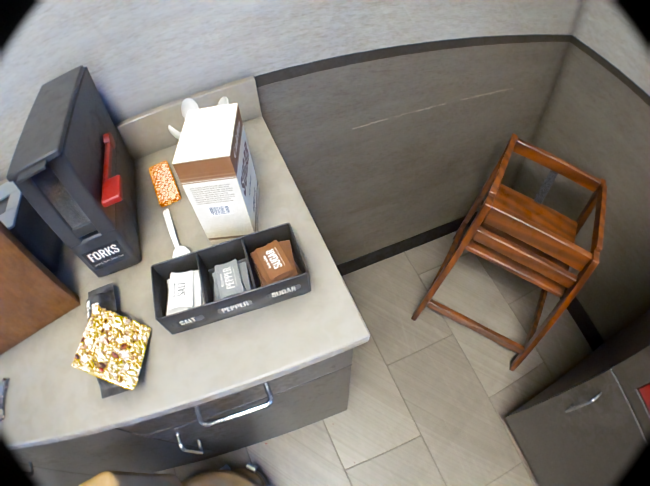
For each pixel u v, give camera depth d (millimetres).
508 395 1268
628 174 944
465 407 1260
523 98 1123
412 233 1564
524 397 1255
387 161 1130
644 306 998
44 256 541
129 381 436
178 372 484
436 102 1000
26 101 524
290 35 687
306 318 528
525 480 1065
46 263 550
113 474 435
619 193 1009
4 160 583
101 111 565
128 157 690
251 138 757
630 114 849
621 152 943
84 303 548
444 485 1098
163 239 617
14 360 481
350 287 1575
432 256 1644
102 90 602
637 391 532
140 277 575
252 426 851
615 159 980
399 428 1235
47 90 457
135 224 616
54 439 419
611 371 608
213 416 644
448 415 1249
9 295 429
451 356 1381
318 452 1198
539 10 819
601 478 649
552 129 1226
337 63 785
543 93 1139
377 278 1594
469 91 1009
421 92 949
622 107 869
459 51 871
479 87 1009
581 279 859
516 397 1259
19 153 363
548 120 1227
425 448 1185
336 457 1186
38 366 478
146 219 645
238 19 615
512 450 1142
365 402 1299
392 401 1295
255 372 485
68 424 428
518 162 1455
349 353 620
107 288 538
